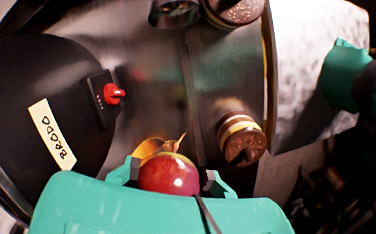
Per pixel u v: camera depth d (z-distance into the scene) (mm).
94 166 189
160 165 144
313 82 259
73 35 209
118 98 222
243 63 256
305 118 300
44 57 111
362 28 178
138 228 72
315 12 187
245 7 150
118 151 336
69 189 73
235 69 261
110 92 195
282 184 1777
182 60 239
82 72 171
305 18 197
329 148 1547
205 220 91
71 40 195
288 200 2042
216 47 242
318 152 1554
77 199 70
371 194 816
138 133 315
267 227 92
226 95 284
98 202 76
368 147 841
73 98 145
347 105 211
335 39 207
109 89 197
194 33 230
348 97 193
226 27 189
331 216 874
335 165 1399
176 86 273
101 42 225
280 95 273
